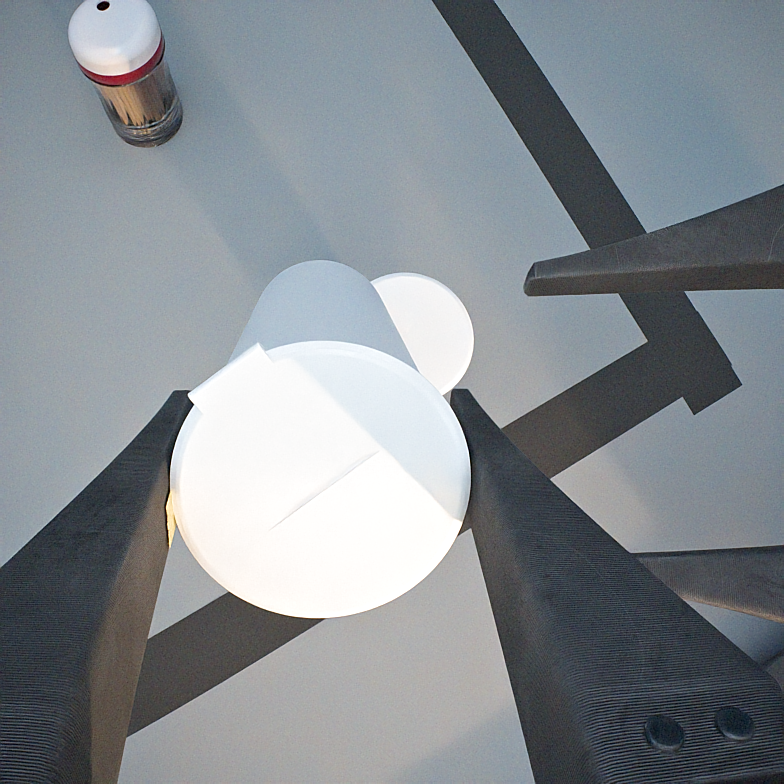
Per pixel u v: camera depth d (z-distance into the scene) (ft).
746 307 1.433
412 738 1.209
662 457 1.352
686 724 0.240
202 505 0.395
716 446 1.366
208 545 0.402
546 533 0.337
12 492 1.227
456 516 0.413
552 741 0.268
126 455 0.387
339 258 1.371
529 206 1.432
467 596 1.265
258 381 0.378
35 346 1.282
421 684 1.228
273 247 1.363
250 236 1.363
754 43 1.576
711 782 0.221
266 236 1.366
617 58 1.525
